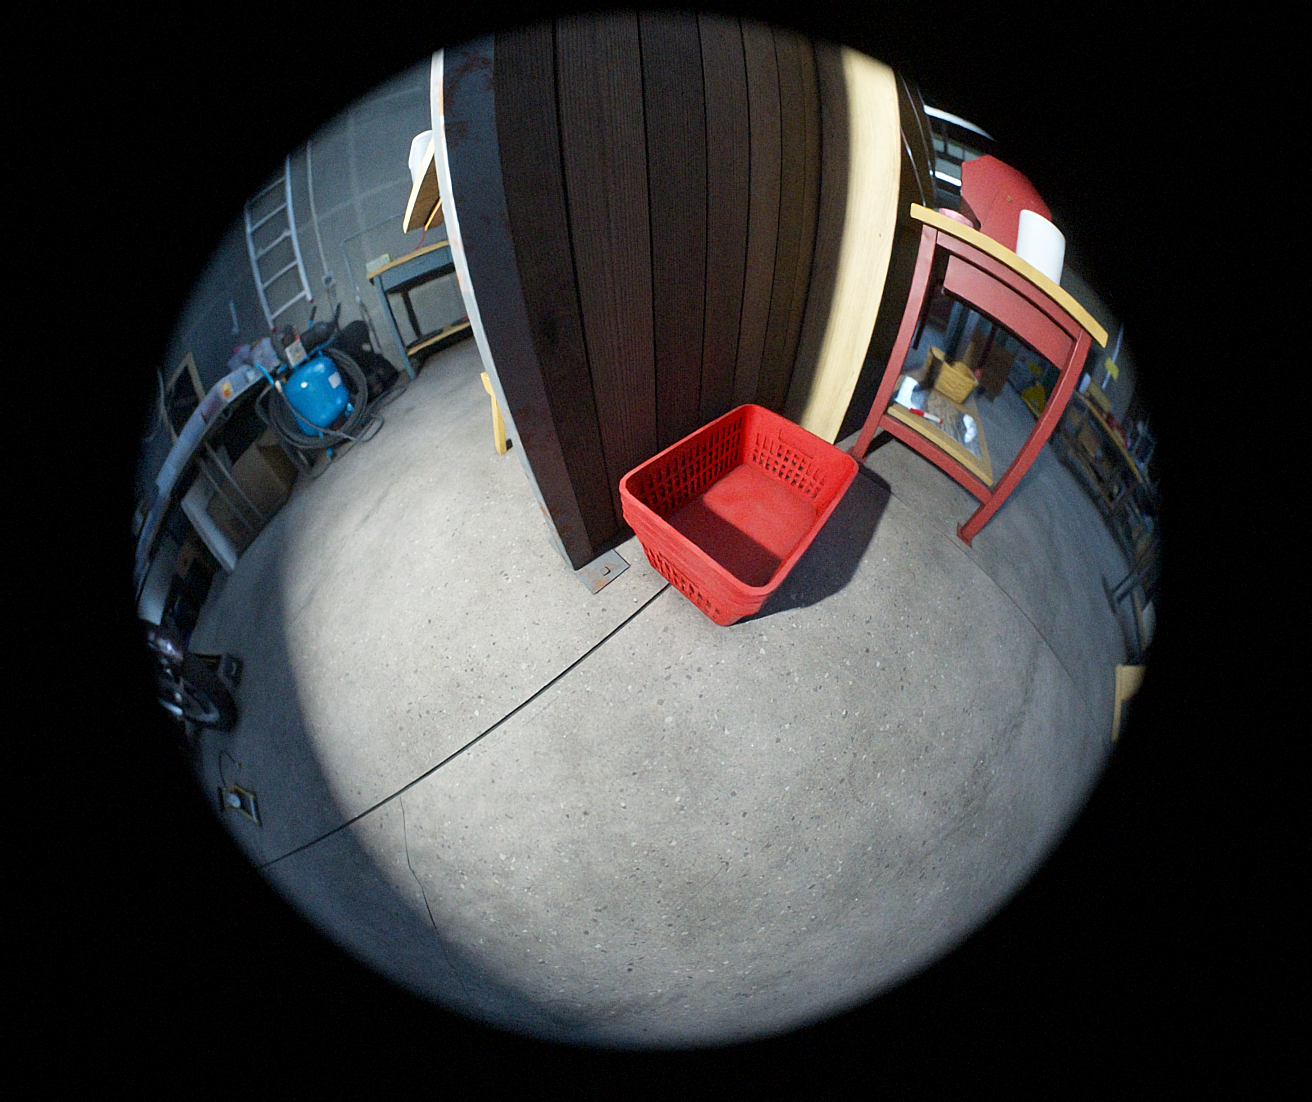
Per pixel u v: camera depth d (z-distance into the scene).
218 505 0.479
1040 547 0.530
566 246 0.232
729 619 0.464
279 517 0.833
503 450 0.876
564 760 0.393
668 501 0.578
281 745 0.254
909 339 0.480
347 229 0.673
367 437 1.137
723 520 0.598
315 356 0.834
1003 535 0.591
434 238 1.276
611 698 0.460
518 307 0.247
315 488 0.927
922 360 1.084
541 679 0.479
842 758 0.356
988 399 1.451
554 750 0.403
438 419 1.104
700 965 0.125
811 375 0.755
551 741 0.412
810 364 0.735
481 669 0.486
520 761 0.387
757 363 0.636
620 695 0.463
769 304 0.525
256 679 0.338
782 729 0.407
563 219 0.206
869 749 0.353
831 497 0.546
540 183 0.159
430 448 0.960
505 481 0.801
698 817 0.330
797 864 0.249
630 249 0.278
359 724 0.375
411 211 0.236
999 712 0.293
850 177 0.267
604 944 0.166
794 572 0.589
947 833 0.177
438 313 1.764
